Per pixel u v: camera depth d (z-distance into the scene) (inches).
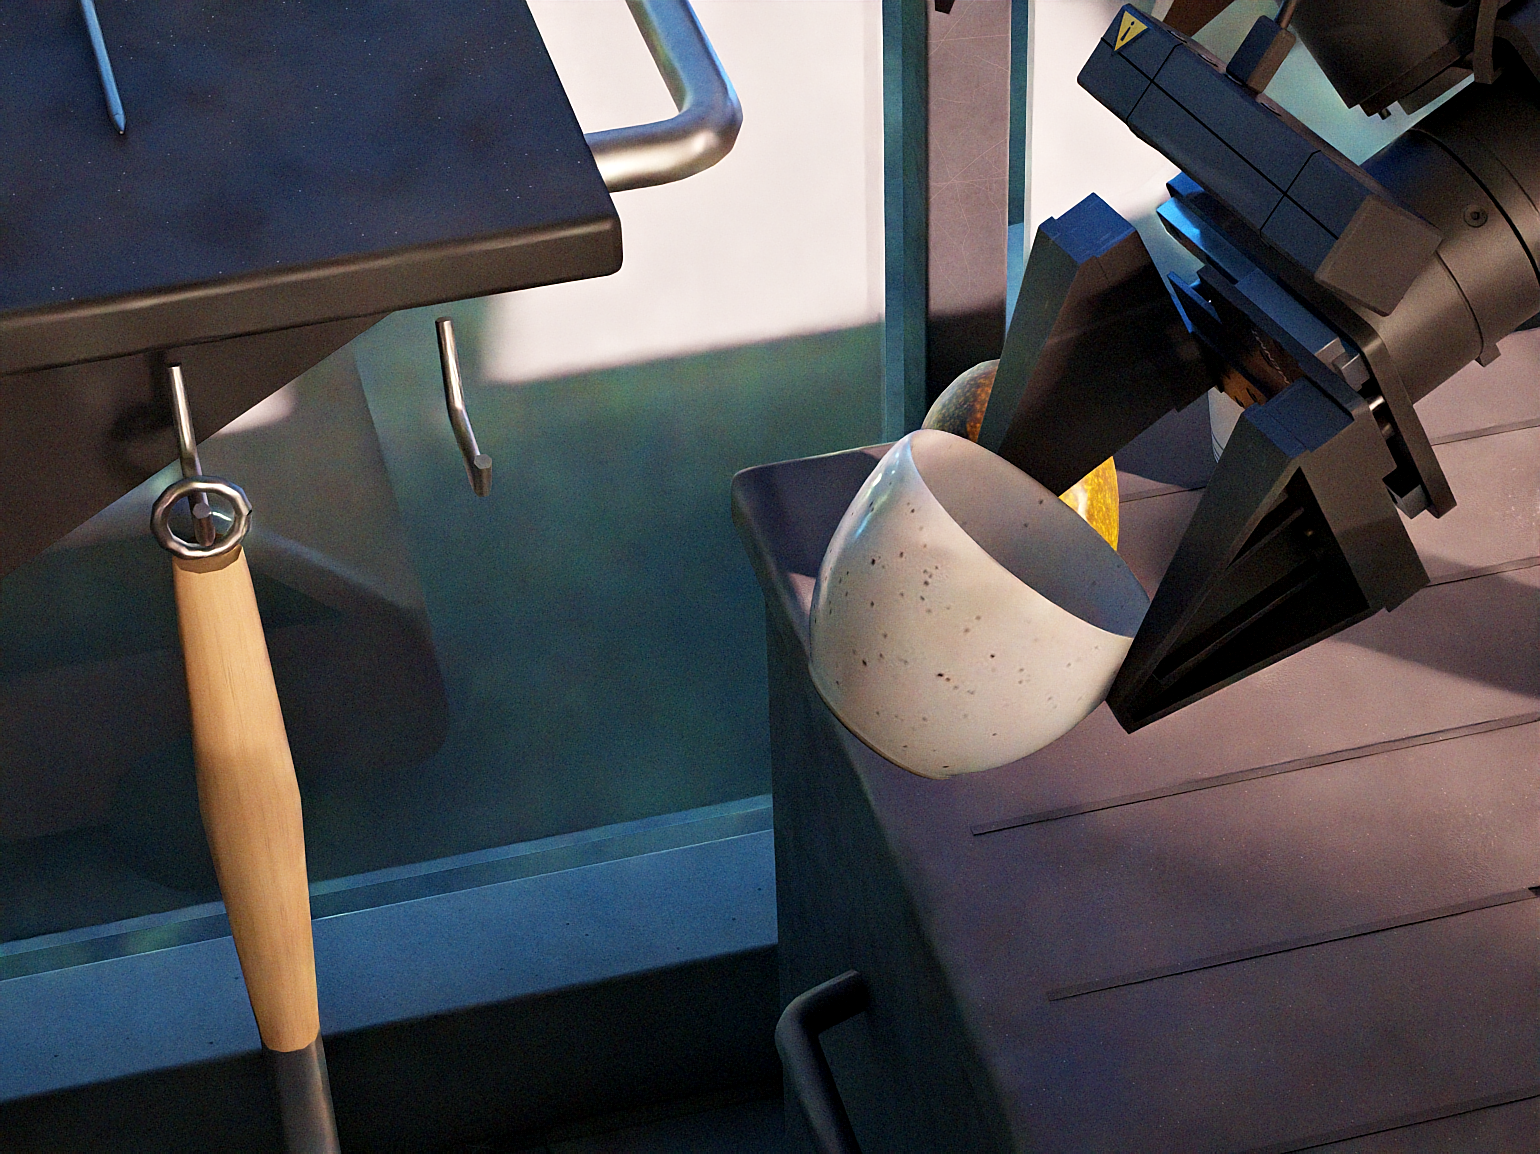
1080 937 41.44
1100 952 41.22
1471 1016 40.13
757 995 67.99
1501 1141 38.51
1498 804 43.13
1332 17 34.99
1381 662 45.50
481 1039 66.75
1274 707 44.83
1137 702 34.91
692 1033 68.18
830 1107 46.08
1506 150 34.67
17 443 31.47
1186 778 43.74
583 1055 67.76
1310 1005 40.37
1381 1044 39.81
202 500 30.26
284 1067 34.40
